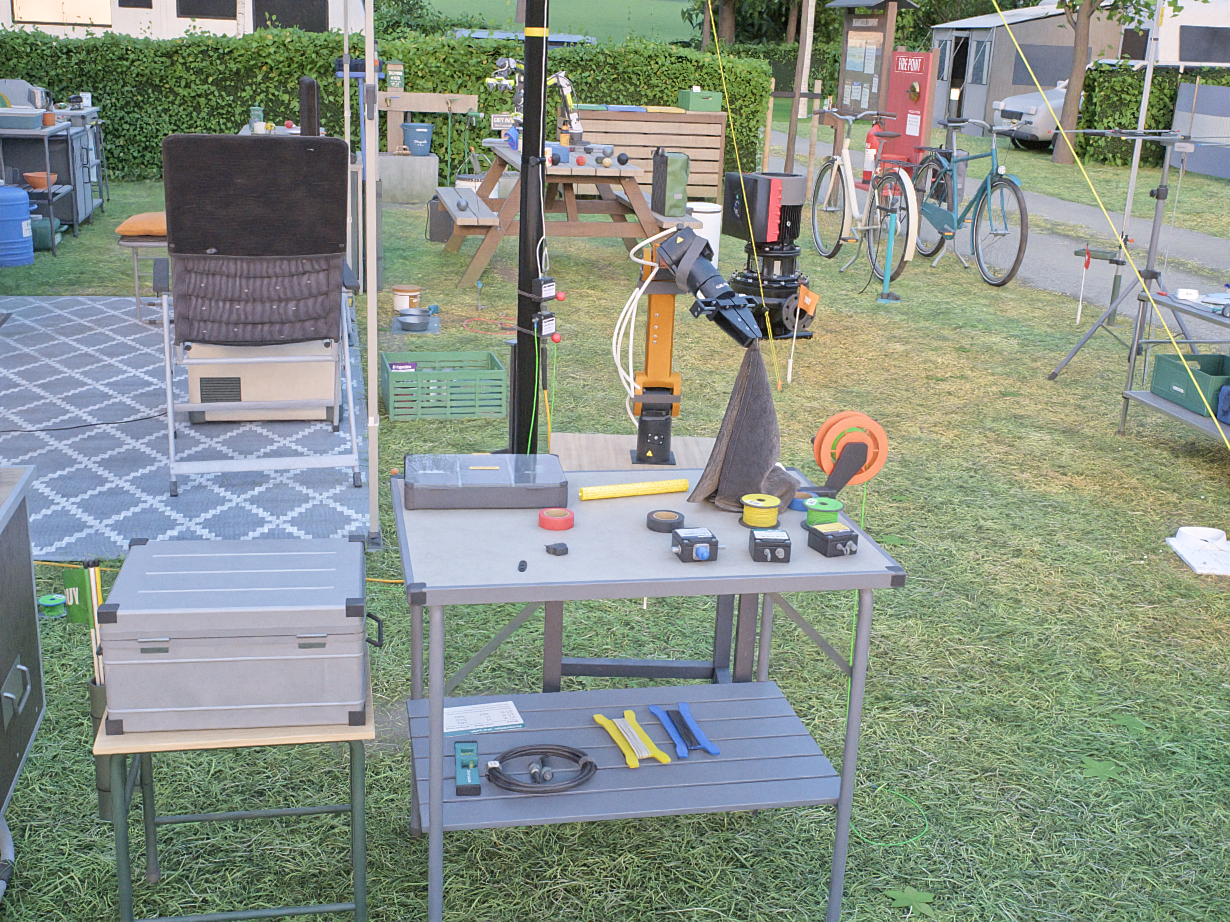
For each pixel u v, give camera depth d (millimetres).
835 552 2163
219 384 5223
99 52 11976
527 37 3525
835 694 3313
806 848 2644
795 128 13614
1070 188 15908
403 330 7042
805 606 3824
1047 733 3112
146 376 5921
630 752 2377
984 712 3229
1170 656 3608
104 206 10989
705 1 37353
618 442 2919
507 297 8047
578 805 2224
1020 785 2939
